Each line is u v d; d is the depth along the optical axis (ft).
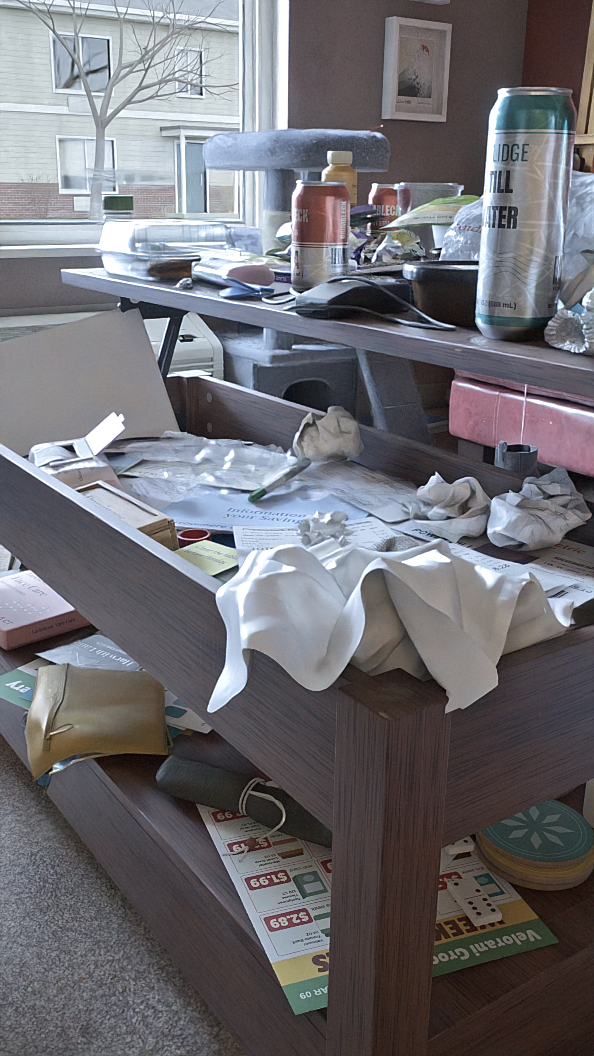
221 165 8.588
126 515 3.162
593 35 9.828
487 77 10.804
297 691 2.097
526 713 2.066
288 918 2.552
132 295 4.074
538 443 7.784
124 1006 3.080
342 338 2.954
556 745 2.160
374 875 1.901
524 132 2.424
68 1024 3.011
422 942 2.018
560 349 2.490
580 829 2.805
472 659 1.833
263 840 2.858
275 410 4.469
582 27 10.317
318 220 3.598
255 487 3.632
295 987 2.330
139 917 3.457
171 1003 3.094
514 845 2.723
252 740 2.306
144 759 3.268
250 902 2.605
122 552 2.753
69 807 3.575
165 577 2.547
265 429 4.568
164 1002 3.098
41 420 4.483
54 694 3.411
